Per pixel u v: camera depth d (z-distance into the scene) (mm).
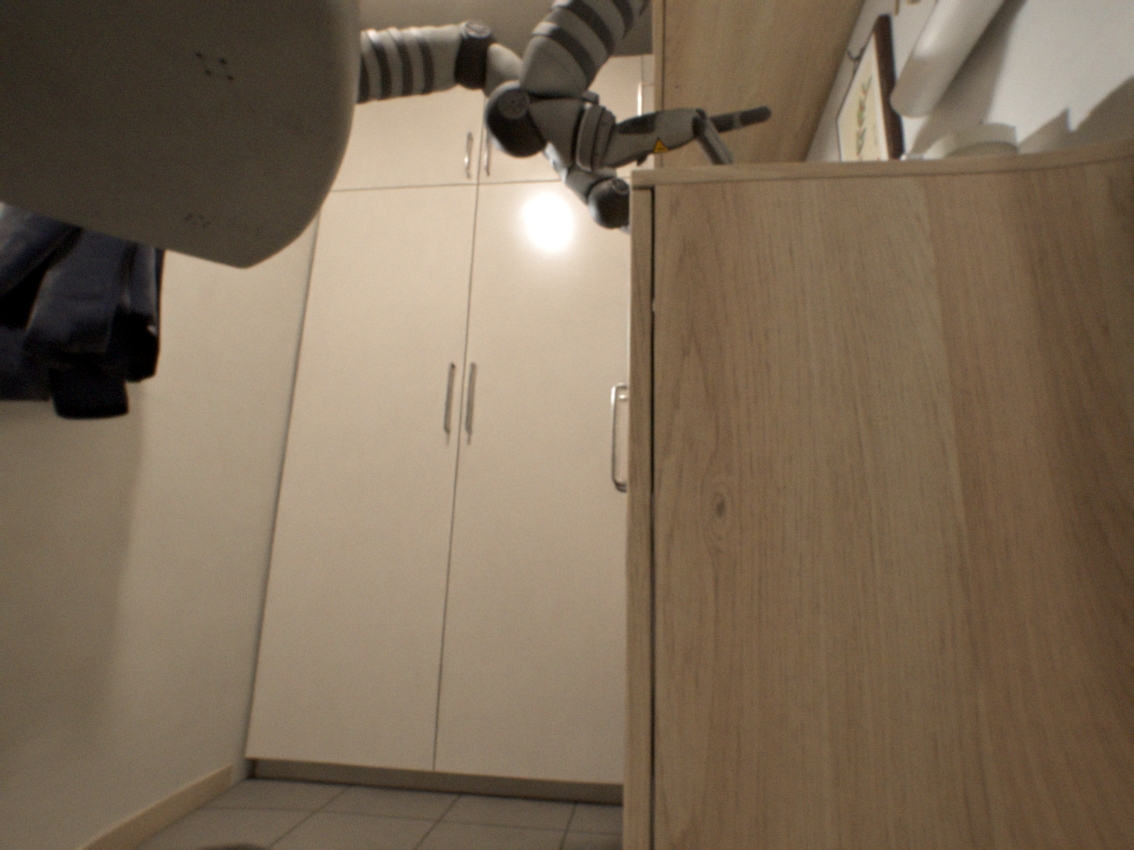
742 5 1015
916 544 399
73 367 1019
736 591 404
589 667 1539
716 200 473
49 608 1102
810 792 371
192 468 1417
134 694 1264
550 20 627
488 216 1882
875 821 364
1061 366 416
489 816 1405
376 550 1669
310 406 1793
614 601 1571
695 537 415
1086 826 356
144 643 1282
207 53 482
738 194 472
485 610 1600
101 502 1181
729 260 460
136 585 1260
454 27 979
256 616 1647
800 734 379
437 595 1623
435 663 1581
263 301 1682
